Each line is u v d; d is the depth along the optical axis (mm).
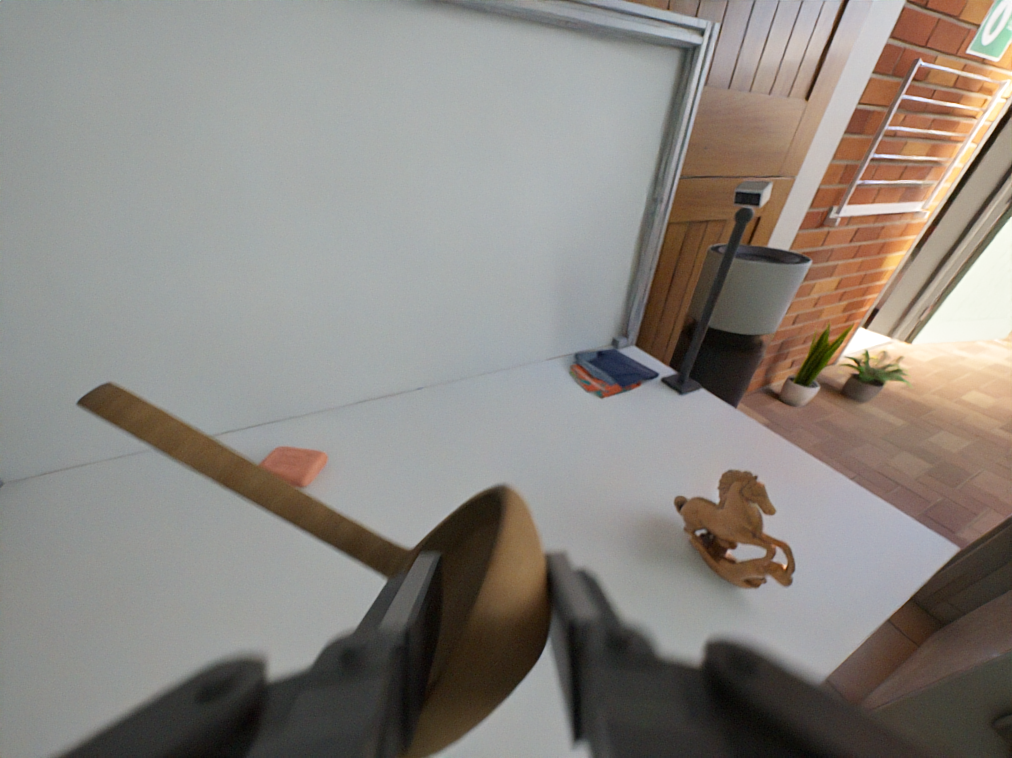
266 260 487
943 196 1709
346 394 648
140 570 393
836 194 1368
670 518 461
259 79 395
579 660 63
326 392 629
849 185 1379
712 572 401
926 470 1505
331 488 494
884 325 2671
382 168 488
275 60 392
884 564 412
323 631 345
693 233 1038
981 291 2362
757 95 871
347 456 547
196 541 423
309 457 510
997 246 2157
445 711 70
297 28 387
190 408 546
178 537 427
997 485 1436
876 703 749
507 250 634
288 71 401
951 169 1549
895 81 1179
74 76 341
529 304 719
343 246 518
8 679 310
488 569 77
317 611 360
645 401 686
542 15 457
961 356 2417
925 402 1937
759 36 799
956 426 1762
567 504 477
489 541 129
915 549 429
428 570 87
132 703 298
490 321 700
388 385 677
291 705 52
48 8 317
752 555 419
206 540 424
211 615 355
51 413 474
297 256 500
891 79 1171
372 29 412
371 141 467
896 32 1071
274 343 548
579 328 816
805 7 812
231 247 463
